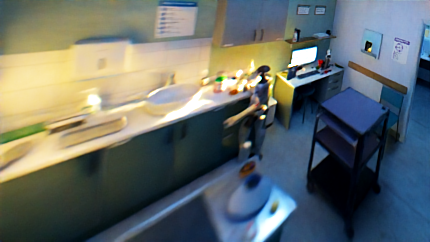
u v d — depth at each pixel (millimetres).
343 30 3974
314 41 3796
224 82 2250
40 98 1501
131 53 1851
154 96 1881
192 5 2173
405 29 3167
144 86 1957
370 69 3517
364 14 3684
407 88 3077
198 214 1131
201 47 2299
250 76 2285
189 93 2080
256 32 2514
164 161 1759
